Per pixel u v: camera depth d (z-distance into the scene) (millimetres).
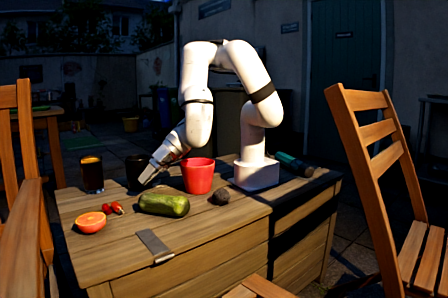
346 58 2713
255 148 811
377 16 2340
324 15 2811
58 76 6152
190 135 659
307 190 806
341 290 953
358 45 2575
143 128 5626
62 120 6445
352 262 1198
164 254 484
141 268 468
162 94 5069
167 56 5890
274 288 513
